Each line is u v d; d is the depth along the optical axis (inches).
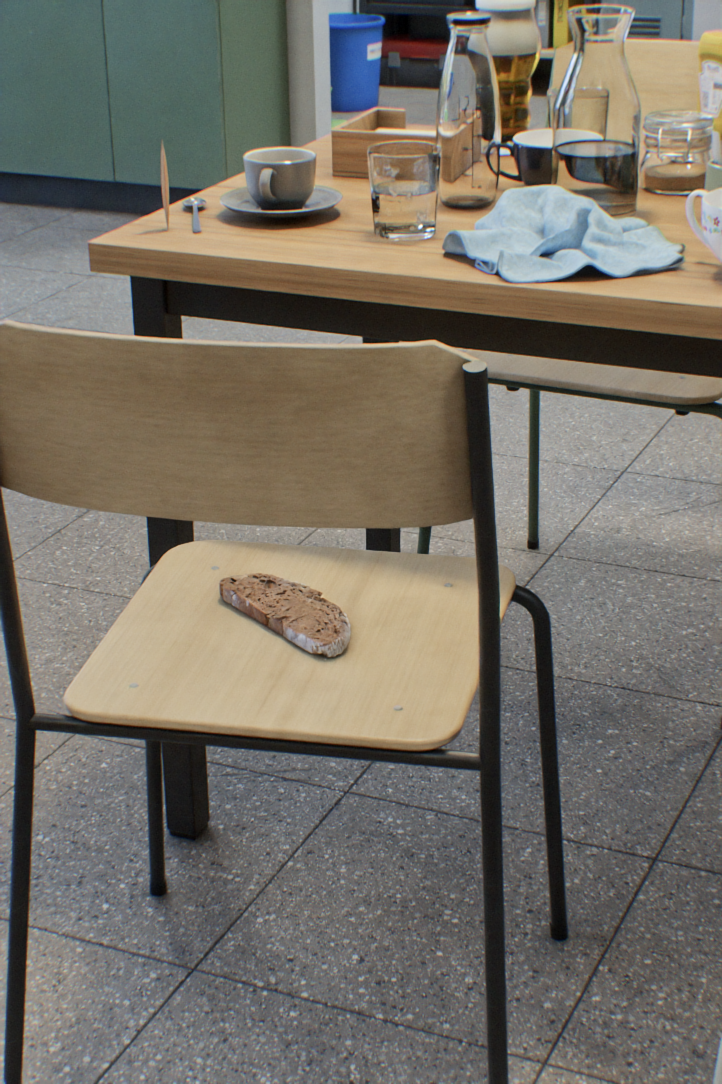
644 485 130.90
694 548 120.78
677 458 135.59
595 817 91.30
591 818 91.22
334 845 89.38
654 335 71.26
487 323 73.90
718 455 136.00
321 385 55.59
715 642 108.42
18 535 124.58
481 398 55.12
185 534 84.25
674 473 132.89
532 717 100.58
